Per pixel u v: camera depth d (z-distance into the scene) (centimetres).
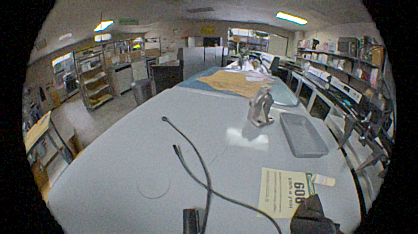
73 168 11.6
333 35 144.4
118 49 542.7
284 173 17.5
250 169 19.3
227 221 11.3
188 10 347.2
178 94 47.5
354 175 36.3
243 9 302.1
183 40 579.1
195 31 600.4
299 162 19.1
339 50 122.2
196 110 36.9
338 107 82.2
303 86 209.0
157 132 27.2
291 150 21.5
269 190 15.0
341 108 75.7
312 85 163.4
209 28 567.2
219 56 307.6
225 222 11.2
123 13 223.9
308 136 25.5
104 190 11.6
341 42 100.8
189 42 571.7
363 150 12.9
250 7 269.5
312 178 14.5
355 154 14.4
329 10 82.4
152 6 246.6
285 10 209.1
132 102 248.2
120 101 252.8
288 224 8.8
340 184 10.2
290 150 22.4
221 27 544.7
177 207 12.9
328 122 35.3
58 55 149.1
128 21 244.9
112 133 25.0
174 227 10.0
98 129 152.5
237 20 475.4
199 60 190.2
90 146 19.1
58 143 85.3
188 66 160.2
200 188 16.2
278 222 9.7
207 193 14.7
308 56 280.8
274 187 15.4
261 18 363.6
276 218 10.4
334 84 132.0
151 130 27.7
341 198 7.3
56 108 199.2
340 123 29.3
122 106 230.2
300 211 9.6
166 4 255.4
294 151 20.0
